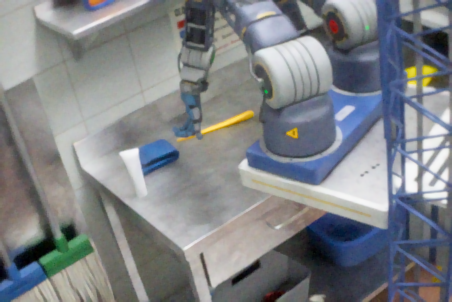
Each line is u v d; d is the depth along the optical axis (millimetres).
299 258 2414
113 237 2081
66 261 1972
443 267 1142
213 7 1520
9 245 1905
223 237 1619
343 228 2458
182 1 1875
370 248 2313
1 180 1792
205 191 1714
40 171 1858
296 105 1194
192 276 1650
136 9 1533
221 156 1823
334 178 1250
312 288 2290
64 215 1978
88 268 2043
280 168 1271
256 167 1312
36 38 1660
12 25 1600
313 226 2305
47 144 1831
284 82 1146
